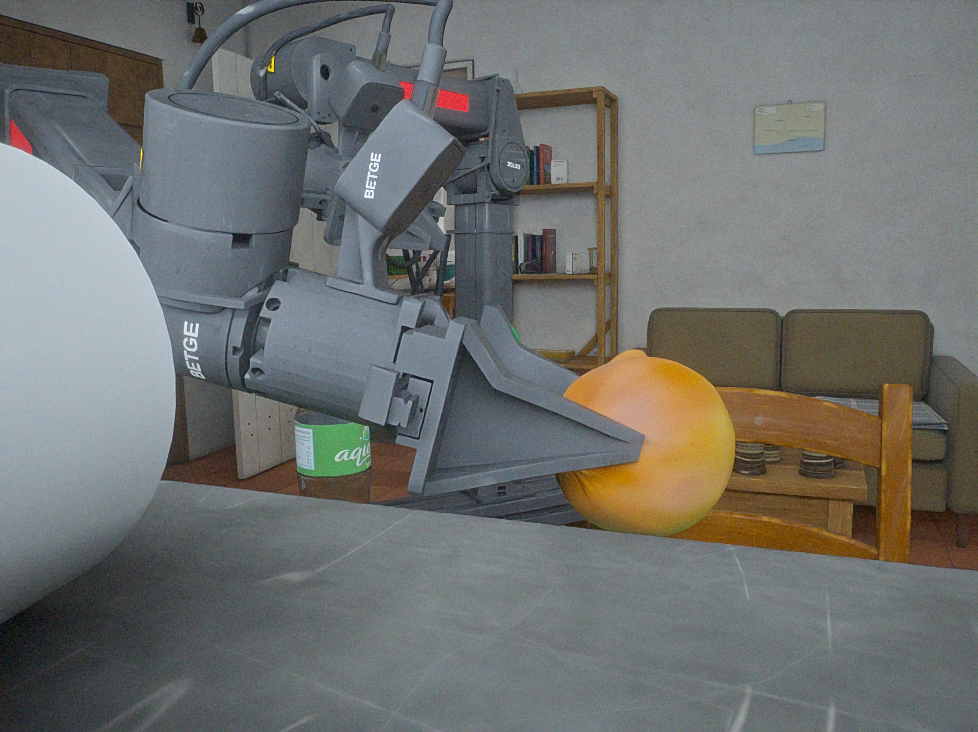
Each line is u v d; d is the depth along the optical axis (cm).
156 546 14.1
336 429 69.8
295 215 32.3
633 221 390.2
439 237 61.2
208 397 440.8
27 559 8.8
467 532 14.5
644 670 9.6
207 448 441.3
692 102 372.5
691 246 381.4
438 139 30.3
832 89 349.5
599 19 383.2
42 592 10.0
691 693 9.1
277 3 33.3
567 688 9.2
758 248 370.3
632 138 384.9
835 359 336.6
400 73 74.9
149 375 10.4
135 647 10.4
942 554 277.3
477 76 409.6
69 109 47.4
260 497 16.8
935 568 12.4
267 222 30.8
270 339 31.1
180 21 411.1
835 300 360.9
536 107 397.2
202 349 31.6
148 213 32.9
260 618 11.2
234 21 33.7
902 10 335.2
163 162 29.2
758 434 105.3
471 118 82.9
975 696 8.8
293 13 445.0
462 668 9.7
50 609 11.5
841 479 211.2
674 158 379.0
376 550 13.7
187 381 425.6
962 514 280.6
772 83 358.4
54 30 344.5
